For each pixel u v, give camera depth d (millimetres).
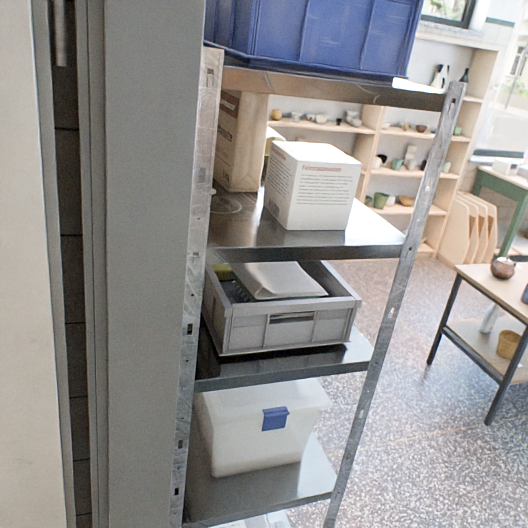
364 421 1108
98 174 574
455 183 4495
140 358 702
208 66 638
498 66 4407
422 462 2428
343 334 1041
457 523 2140
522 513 2239
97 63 521
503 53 4362
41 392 660
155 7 505
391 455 2439
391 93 752
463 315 3875
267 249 806
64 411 722
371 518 2100
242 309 908
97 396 721
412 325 3618
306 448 1308
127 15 499
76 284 735
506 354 2777
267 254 810
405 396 2869
